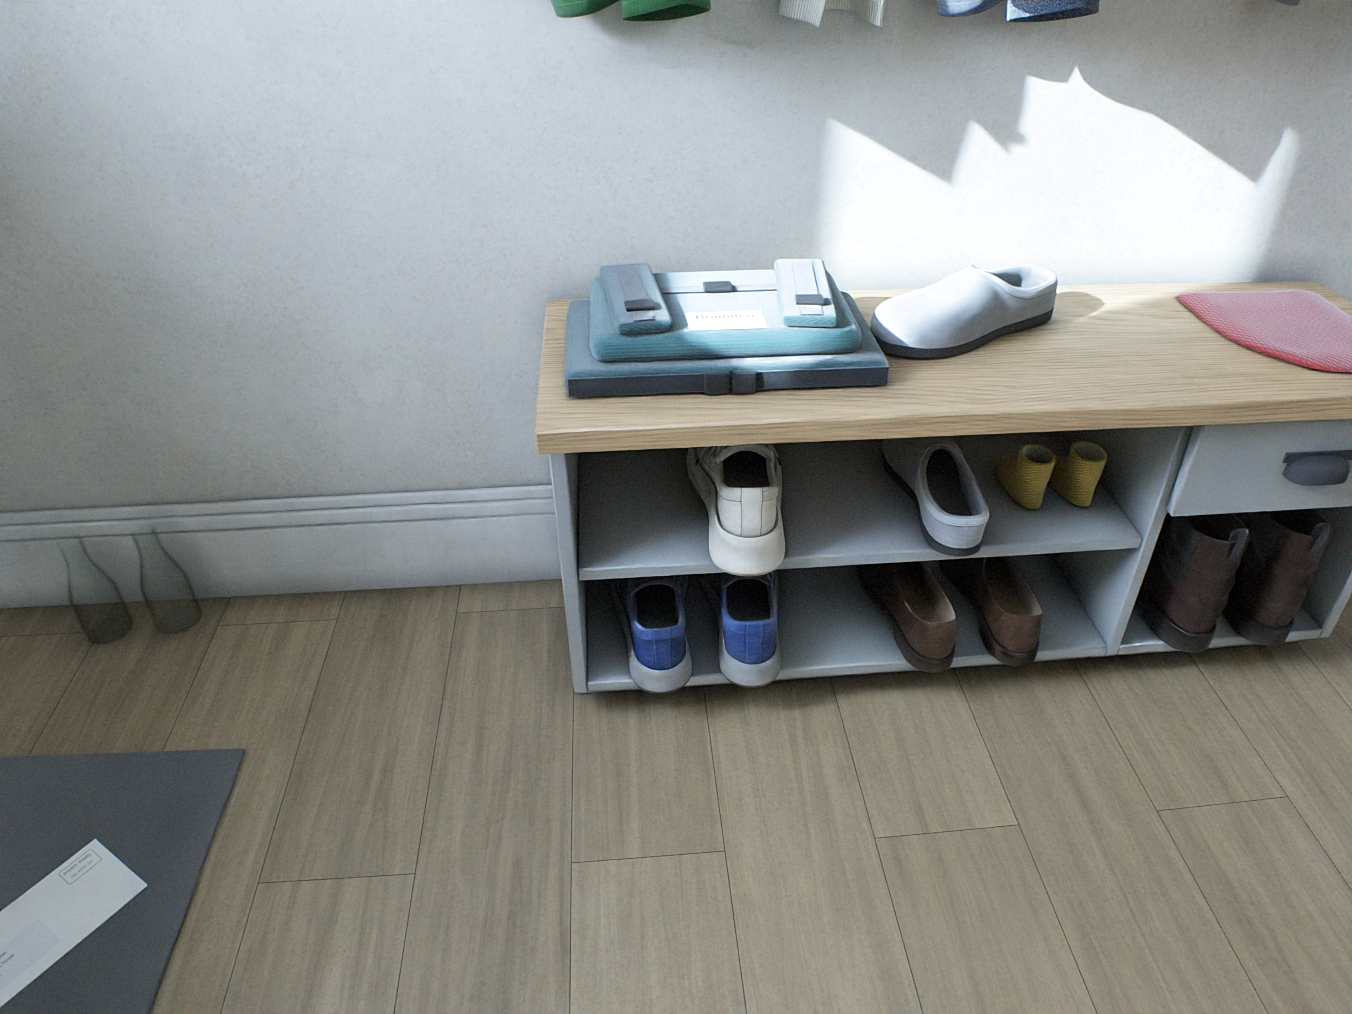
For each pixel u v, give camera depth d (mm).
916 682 1344
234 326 1241
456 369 1311
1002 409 1026
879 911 1057
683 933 1034
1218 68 1172
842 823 1152
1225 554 1203
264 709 1287
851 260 1277
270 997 964
